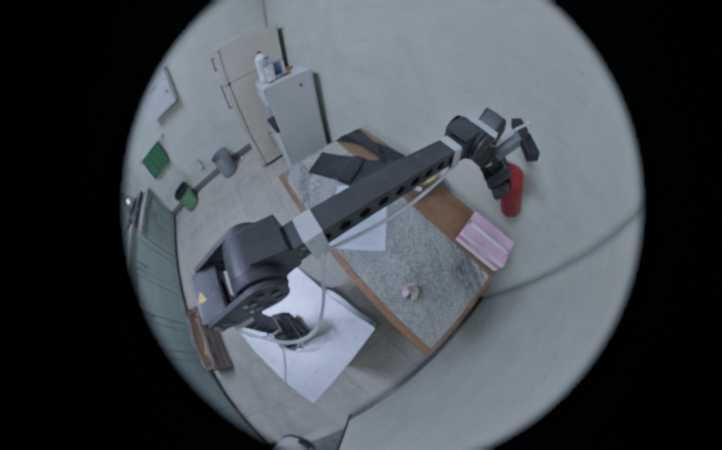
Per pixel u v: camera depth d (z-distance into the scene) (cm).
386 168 23.8
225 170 174.0
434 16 37.1
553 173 40.2
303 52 103.3
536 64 26.7
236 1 59.5
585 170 29.7
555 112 30.5
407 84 65.6
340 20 61.6
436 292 58.3
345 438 41.1
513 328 52.6
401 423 41.1
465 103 52.9
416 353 101.2
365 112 98.5
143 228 68.6
